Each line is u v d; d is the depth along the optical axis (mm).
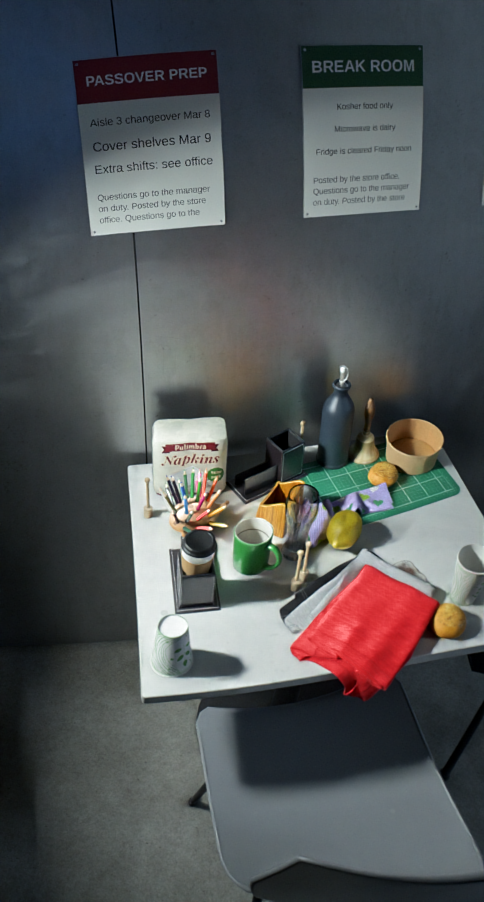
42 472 1773
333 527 1331
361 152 1360
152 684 1145
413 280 1477
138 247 1495
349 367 1585
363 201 1405
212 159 1397
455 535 1289
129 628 2032
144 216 1461
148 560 1426
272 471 1545
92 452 1736
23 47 1332
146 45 1313
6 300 1571
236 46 1297
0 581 1966
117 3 1282
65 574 1935
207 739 1255
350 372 1591
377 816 1054
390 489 1459
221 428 1524
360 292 1500
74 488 1790
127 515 1821
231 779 1168
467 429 1645
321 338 1557
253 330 1561
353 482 1508
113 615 2007
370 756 1150
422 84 1282
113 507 1811
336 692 1316
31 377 1652
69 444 1729
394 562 1272
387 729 1183
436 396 1606
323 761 1171
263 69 1311
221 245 1479
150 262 1508
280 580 1307
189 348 1591
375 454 1557
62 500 1811
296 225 1446
